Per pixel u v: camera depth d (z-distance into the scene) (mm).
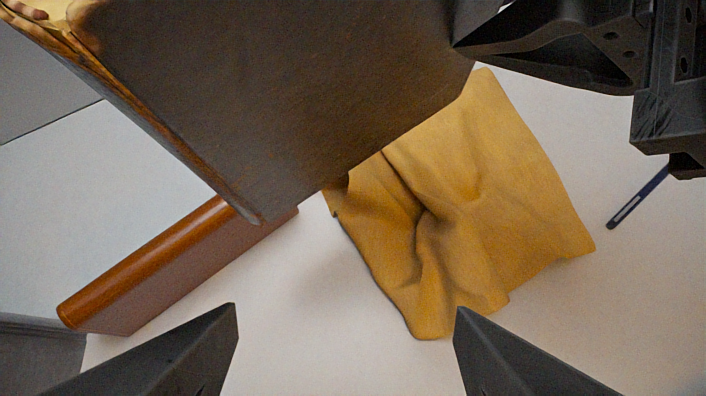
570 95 544
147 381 75
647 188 507
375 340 474
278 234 501
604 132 533
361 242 470
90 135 530
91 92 524
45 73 473
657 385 464
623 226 505
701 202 512
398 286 461
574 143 529
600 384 75
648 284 489
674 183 517
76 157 523
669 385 464
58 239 499
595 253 497
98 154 524
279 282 489
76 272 490
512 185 514
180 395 84
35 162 521
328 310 481
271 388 462
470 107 515
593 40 163
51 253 495
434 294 464
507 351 87
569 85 200
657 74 139
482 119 524
